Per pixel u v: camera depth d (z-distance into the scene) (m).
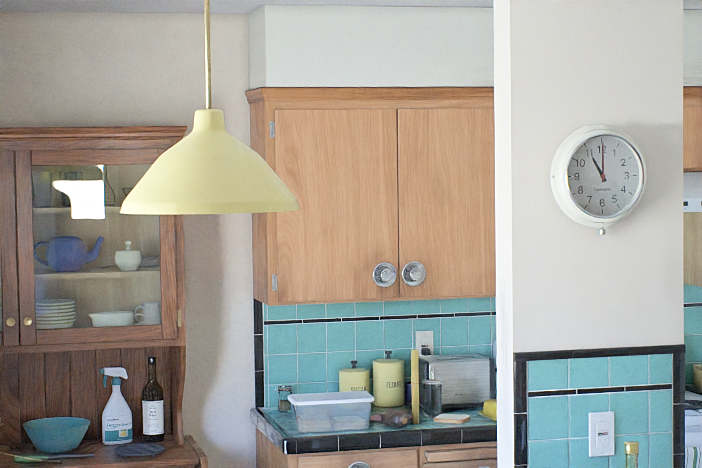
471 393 5.302
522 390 3.692
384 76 5.114
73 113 5.185
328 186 5.105
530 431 3.706
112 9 5.097
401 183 5.169
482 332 5.590
